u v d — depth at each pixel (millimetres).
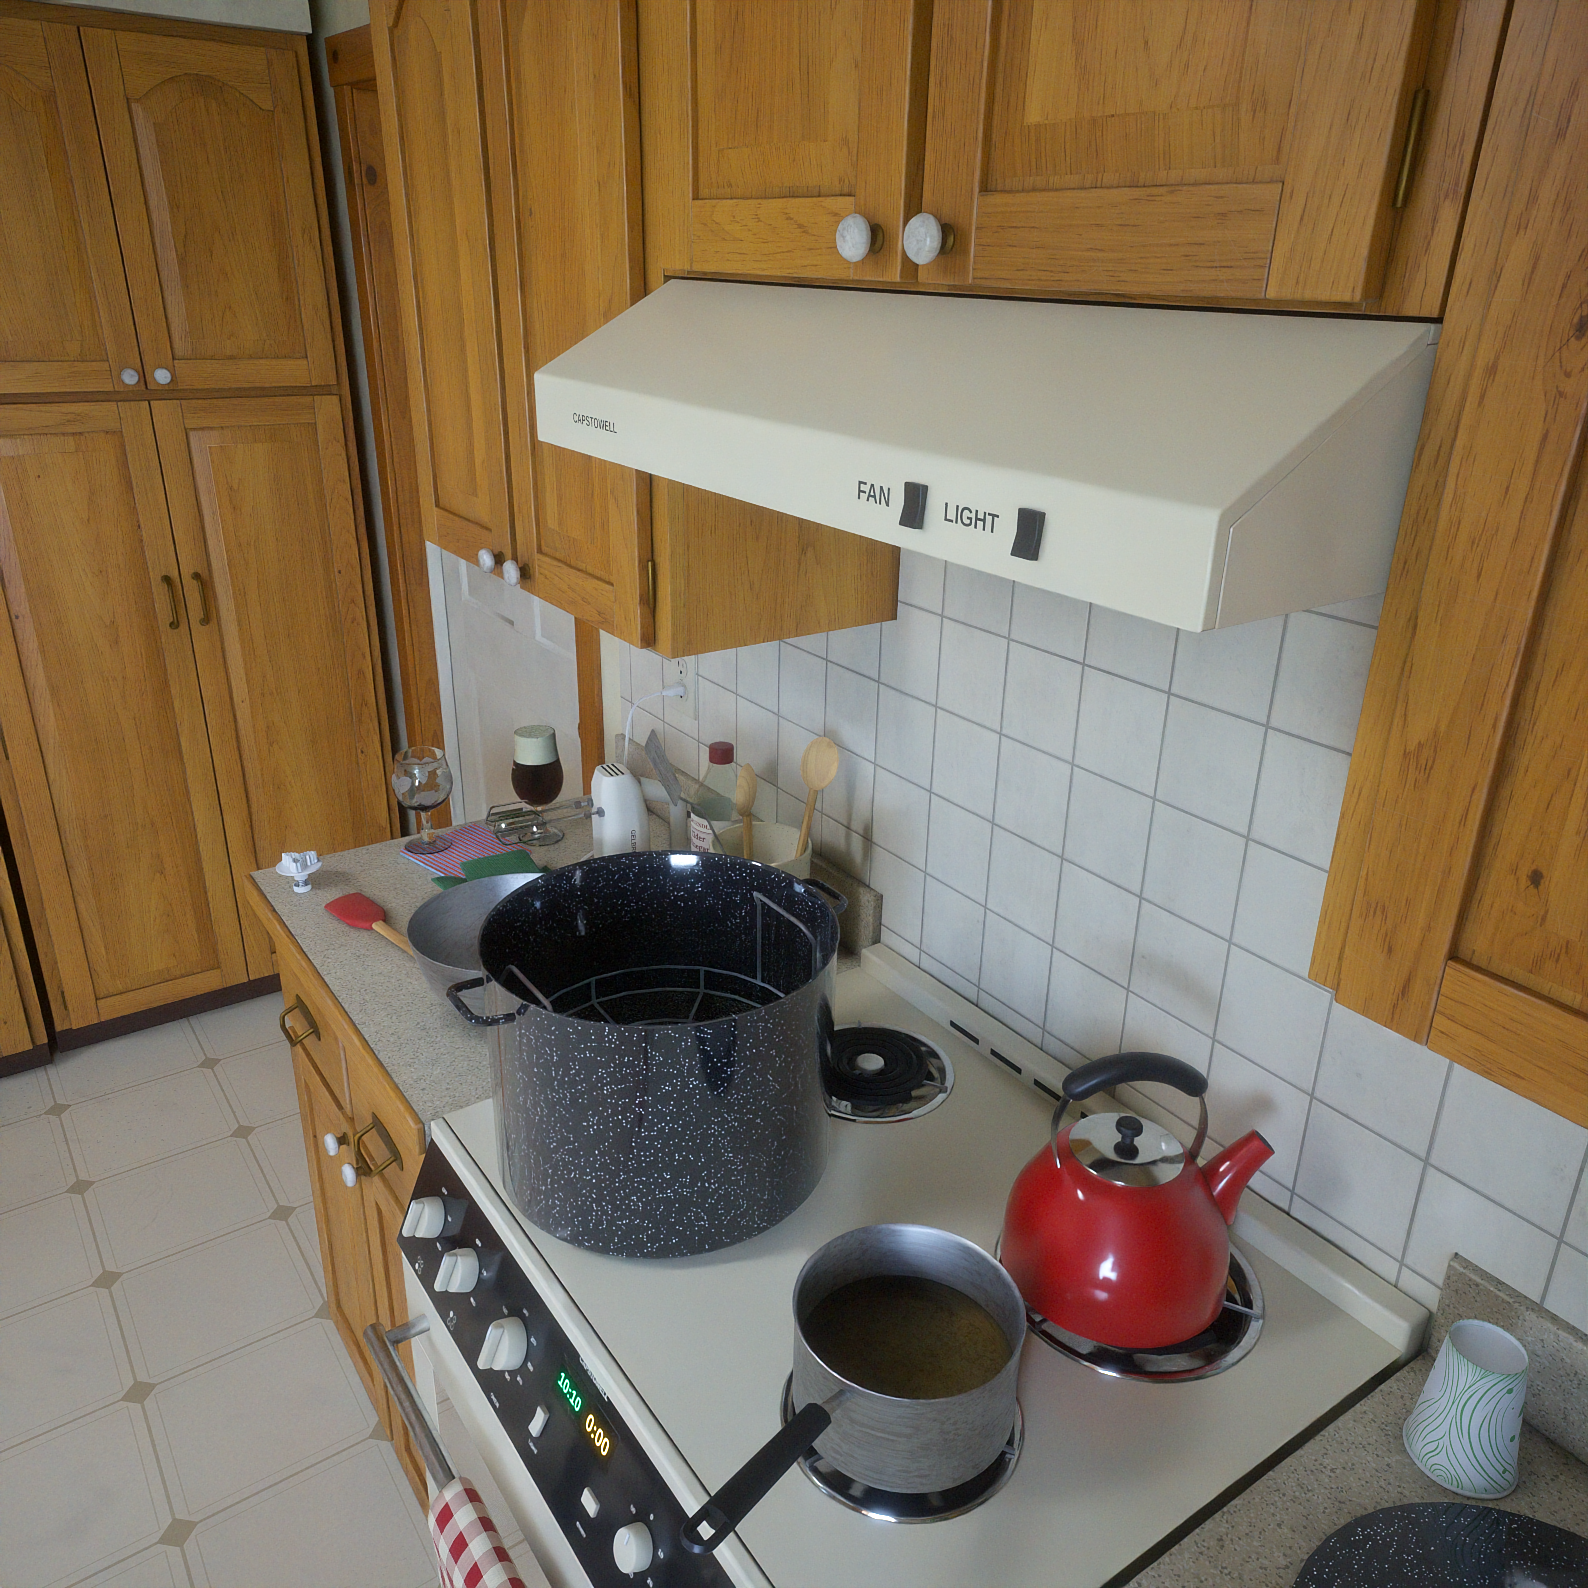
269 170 2631
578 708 2558
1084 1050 1419
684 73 1088
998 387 790
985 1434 960
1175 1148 1127
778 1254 1203
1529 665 631
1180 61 710
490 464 1598
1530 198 583
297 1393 2180
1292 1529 970
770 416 893
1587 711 609
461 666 3055
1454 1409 992
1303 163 664
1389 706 708
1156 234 743
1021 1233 1132
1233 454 637
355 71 2523
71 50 2393
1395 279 659
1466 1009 687
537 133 1322
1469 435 624
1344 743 1079
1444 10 616
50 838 2801
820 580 1448
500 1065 1174
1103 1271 1077
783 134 1000
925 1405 925
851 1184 1294
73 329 2528
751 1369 1081
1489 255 621
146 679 2805
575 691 2553
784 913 1296
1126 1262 1074
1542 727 630
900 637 1530
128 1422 2128
